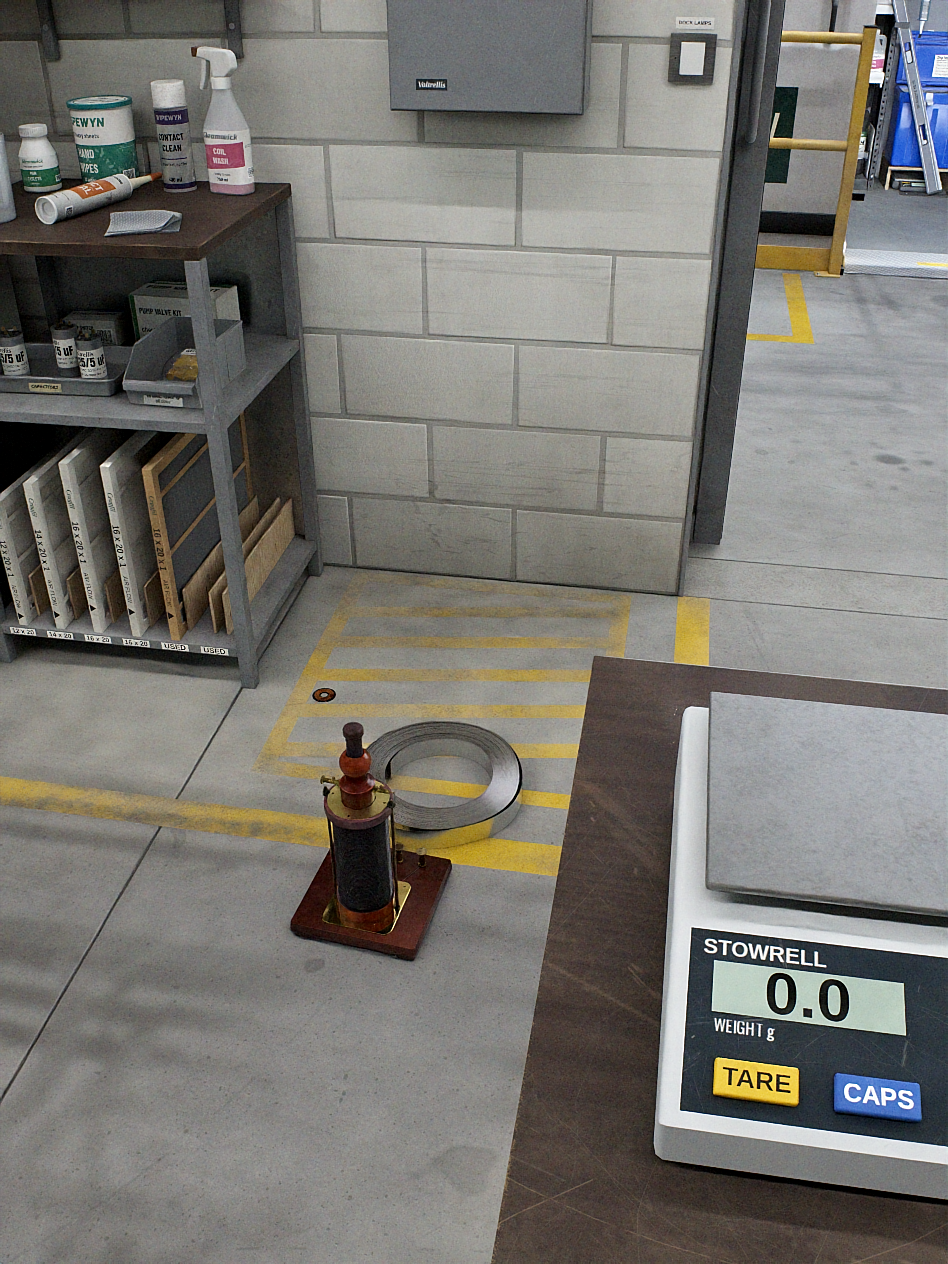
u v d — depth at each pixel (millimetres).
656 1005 647
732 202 2473
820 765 679
